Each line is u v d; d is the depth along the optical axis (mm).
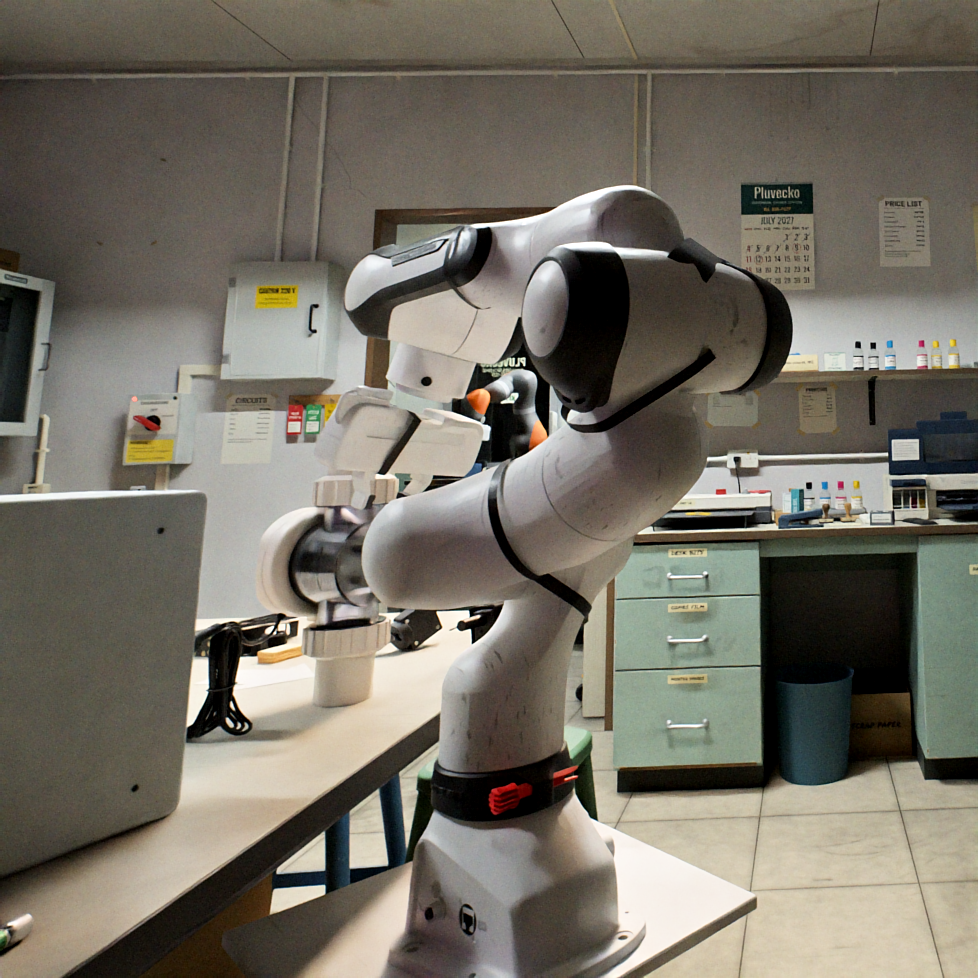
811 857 2091
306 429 3210
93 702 602
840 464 3284
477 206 3398
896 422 3317
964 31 3355
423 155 3425
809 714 2553
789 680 2785
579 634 4561
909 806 2375
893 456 3050
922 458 3053
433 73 3460
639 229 666
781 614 3187
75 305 3282
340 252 3350
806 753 2545
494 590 727
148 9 3043
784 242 3409
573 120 3470
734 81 3520
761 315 654
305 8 3063
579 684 3743
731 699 2512
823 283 3396
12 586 565
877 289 3400
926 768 2565
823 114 3511
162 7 3032
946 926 1774
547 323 559
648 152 3436
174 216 3350
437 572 707
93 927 489
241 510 3181
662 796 2488
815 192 3456
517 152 3440
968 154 3504
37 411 3107
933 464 3055
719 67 3528
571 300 552
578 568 799
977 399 3342
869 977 1609
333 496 942
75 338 3261
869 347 3361
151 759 634
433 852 713
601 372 571
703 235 3411
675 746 2486
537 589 784
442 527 710
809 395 3321
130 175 3371
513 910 659
